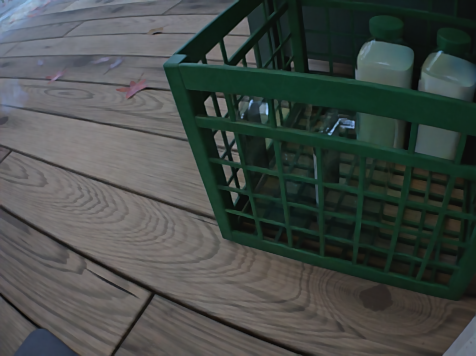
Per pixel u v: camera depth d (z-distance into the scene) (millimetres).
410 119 271
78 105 909
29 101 1007
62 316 507
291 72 296
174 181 651
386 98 269
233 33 1010
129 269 545
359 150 319
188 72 342
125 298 512
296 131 339
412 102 260
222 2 1207
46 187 714
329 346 416
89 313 504
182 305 510
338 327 429
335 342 417
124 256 563
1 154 844
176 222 589
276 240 524
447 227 485
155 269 537
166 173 668
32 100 1006
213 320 469
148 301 506
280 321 451
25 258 596
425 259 380
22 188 730
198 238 561
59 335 486
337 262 459
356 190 357
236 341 443
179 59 348
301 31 593
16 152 834
